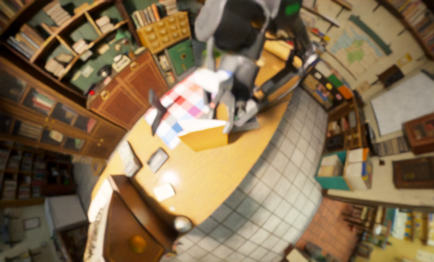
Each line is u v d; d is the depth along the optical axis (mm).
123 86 956
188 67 1650
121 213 206
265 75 592
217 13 58
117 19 430
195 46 2332
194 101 527
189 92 548
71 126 537
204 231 1035
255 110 171
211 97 236
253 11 58
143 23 645
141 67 994
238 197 1189
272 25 78
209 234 1017
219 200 379
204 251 906
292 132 1438
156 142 465
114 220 161
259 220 1051
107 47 600
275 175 1249
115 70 801
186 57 1432
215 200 380
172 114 505
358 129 578
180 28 933
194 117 497
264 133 463
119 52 787
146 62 999
